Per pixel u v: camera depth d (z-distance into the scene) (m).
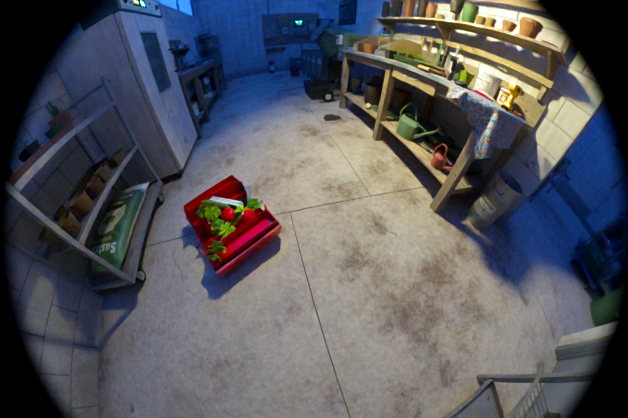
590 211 1.132
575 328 0.528
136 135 0.944
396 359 0.722
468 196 1.402
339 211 1.238
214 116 2.337
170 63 0.969
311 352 0.755
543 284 0.845
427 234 1.146
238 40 3.442
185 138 1.451
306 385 0.661
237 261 0.911
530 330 0.664
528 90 0.559
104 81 0.431
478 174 1.235
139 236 0.866
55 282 0.384
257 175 1.443
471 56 0.850
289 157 1.587
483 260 1.020
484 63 0.779
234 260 0.875
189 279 0.928
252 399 0.601
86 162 0.692
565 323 0.593
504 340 0.677
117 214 0.810
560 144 0.487
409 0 0.834
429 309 0.860
